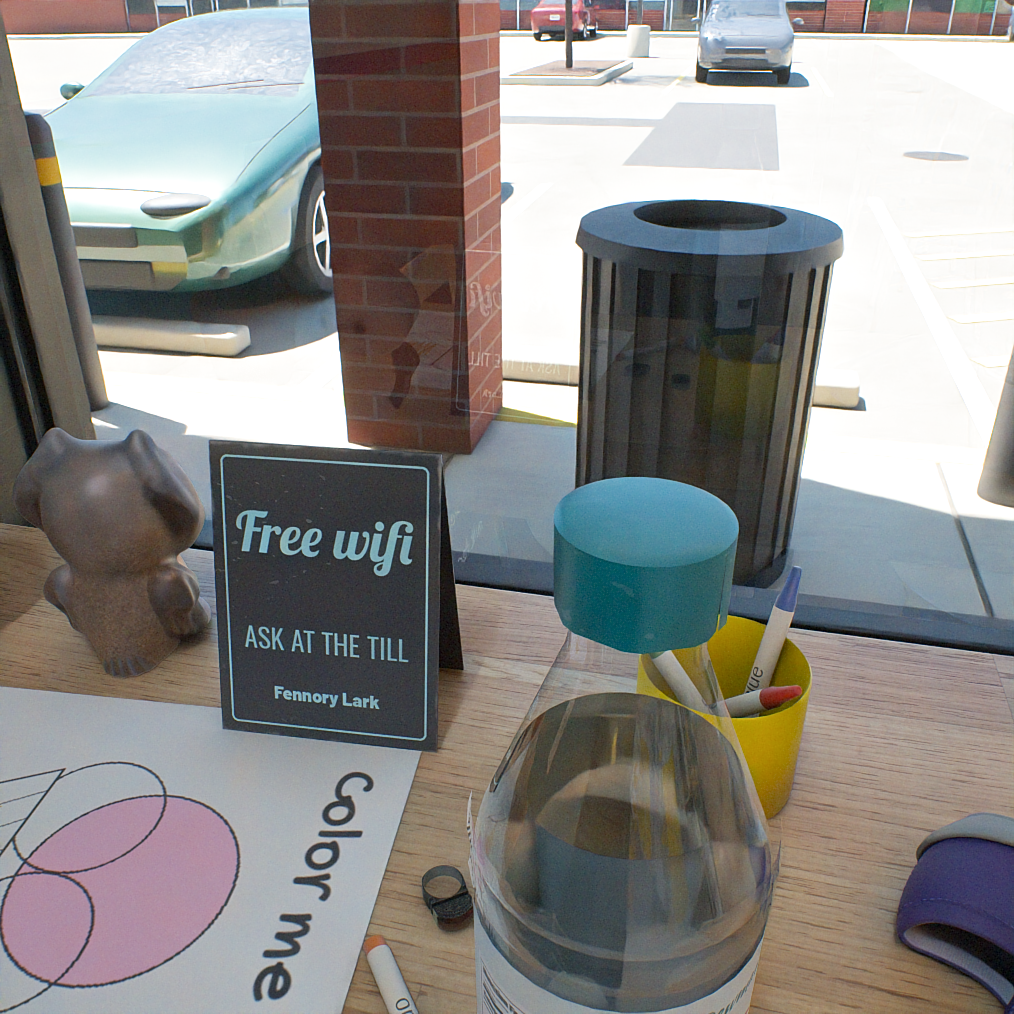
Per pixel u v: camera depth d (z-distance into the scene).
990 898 0.304
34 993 0.314
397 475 0.387
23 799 0.391
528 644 0.486
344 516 0.395
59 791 0.395
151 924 0.338
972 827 0.325
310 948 0.329
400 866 0.362
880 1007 0.309
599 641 0.161
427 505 0.388
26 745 0.420
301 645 0.412
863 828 0.377
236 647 0.417
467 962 0.326
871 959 0.325
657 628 0.156
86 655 0.479
